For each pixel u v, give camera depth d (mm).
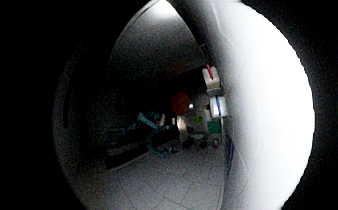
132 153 1893
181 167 541
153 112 995
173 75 523
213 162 522
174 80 1092
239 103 132
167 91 2280
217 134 820
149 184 332
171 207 162
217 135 821
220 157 564
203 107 880
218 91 388
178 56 308
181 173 461
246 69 55
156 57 282
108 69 185
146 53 227
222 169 399
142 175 421
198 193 248
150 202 178
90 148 636
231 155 233
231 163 210
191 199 212
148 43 165
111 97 1440
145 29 79
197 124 951
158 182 363
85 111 604
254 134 71
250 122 86
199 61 365
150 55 252
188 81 1075
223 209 75
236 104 157
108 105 1364
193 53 287
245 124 110
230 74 135
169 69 430
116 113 1635
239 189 67
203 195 226
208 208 130
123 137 1785
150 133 1056
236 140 182
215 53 176
